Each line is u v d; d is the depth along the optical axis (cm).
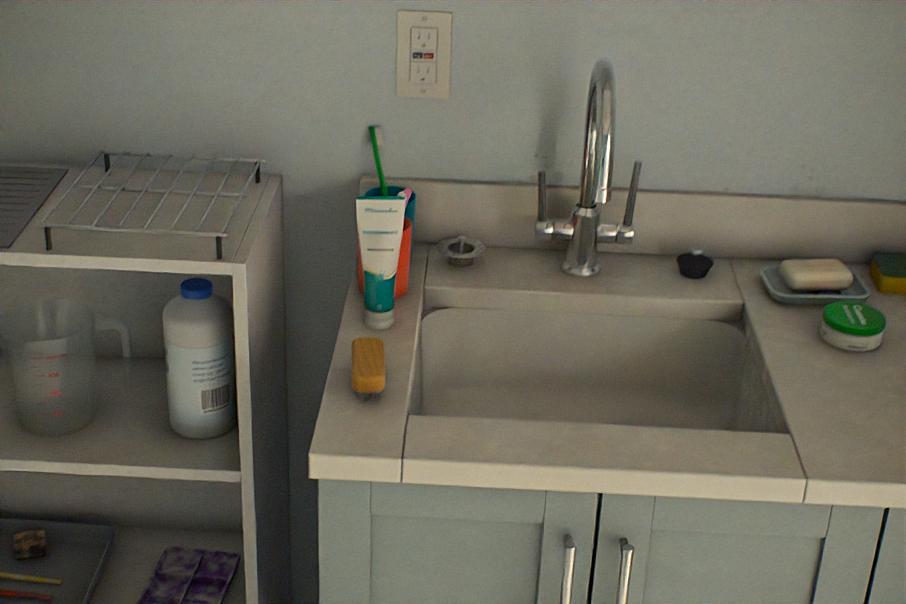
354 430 139.2
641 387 175.2
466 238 178.9
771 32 169.3
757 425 157.5
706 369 173.6
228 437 173.7
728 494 135.2
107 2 170.7
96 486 202.2
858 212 177.8
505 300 170.8
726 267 178.9
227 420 173.6
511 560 144.0
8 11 171.7
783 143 175.8
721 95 173.2
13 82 175.9
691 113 174.5
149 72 174.7
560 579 143.9
